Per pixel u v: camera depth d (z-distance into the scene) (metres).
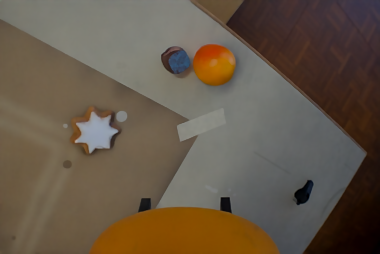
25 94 0.360
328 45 1.557
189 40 0.427
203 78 0.415
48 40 0.354
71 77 0.378
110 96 0.406
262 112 0.514
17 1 0.324
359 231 2.275
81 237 0.448
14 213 0.395
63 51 0.365
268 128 0.530
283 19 1.398
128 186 0.455
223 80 0.415
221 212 0.125
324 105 1.668
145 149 0.449
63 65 0.369
